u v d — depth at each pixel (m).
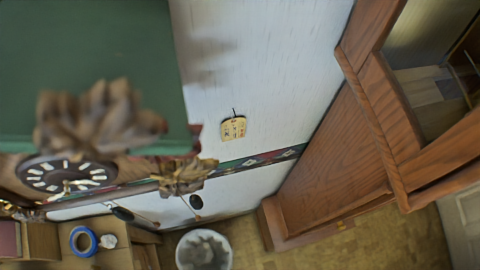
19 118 0.130
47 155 0.123
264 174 0.964
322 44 0.386
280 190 1.190
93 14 0.194
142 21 0.221
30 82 0.143
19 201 0.267
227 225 1.670
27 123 0.133
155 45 0.216
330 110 0.568
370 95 0.331
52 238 0.850
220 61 0.372
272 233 1.274
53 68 0.156
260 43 0.357
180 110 0.201
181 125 0.196
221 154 0.689
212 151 0.657
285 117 0.587
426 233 1.630
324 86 0.504
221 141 0.617
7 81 0.132
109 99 0.109
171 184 0.305
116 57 0.190
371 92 0.327
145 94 0.190
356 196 0.526
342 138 0.542
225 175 0.859
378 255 1.587
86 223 0.929
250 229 1.663
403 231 1.644
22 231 0.696
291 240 1.244
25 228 0.701
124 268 0.874
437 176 0.233
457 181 0.204
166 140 0.184
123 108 0.115
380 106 0.315
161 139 0.182
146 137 0.137
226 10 0.291
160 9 0.241
